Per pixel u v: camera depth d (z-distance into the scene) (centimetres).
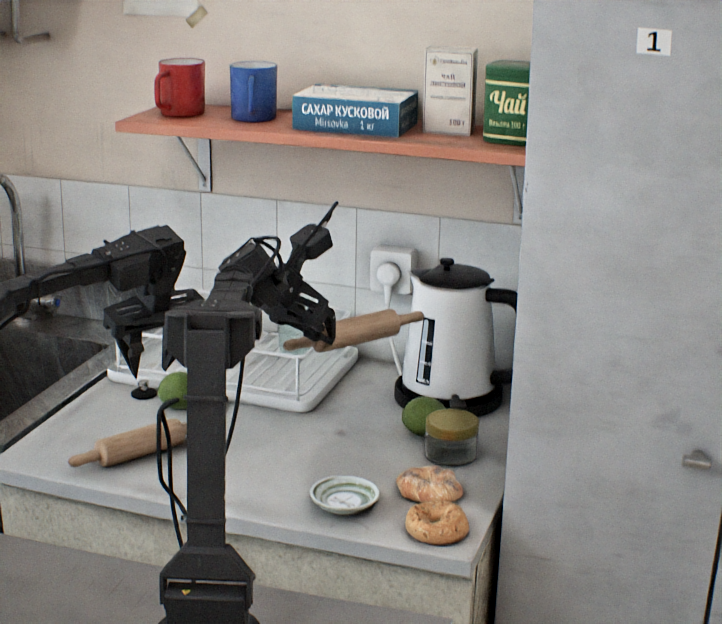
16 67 226.2
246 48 210.0
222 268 159.0
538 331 155.7
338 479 172.4
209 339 130.5
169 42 214.3
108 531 177.2
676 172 143.4
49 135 228.6
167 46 214.7
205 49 212.5
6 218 237.6
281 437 189.7
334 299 219.8
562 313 153.9
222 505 132.0
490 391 199.6
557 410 158.4
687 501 156.5
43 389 233.5
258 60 210.0
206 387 131.0
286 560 168.3
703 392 151.1
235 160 217.6
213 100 215.2
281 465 180.8
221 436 131.4
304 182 214.7
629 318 151.2
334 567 166.1
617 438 156.9
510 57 195.7
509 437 161.8
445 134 192.9
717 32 136.5
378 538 161.3
